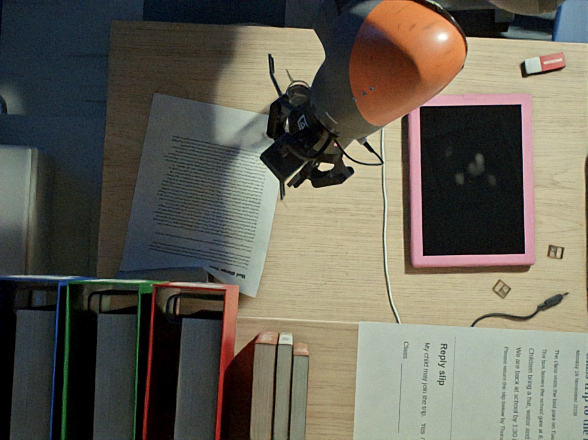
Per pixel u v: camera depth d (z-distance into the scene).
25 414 1.231
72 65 2.753
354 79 1.399
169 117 1.996
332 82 1.439
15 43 2.754
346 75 1.405
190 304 1.986
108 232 1.990
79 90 2.751
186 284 1.321
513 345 1.515
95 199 2.122
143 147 1.994
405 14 1.373
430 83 1.374
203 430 1.231
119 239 1.989
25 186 1.933
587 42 2.304
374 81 1.384
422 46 1.356
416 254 1.972
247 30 2.002
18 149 1.935
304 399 1.302
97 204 2.121
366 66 1.380
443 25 1.375
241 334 1.516
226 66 2.000
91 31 2.756
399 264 1.989
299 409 1.302
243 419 1.512
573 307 1.987
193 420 1.231
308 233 1.990
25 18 2.756
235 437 1.511
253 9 2.758
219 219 1.990
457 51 1.379
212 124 1.995
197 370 1.233
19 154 1.934
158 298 1.269
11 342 1.346
